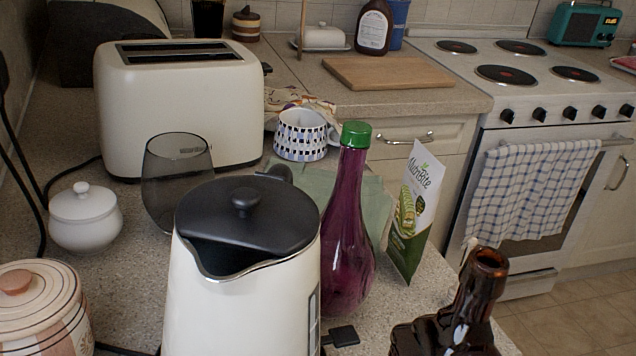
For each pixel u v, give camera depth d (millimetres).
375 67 1426
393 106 1254
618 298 2123
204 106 787
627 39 2242
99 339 546
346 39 1712
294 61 1443
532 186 1538
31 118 958
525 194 1552
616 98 1551
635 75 1742
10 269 469
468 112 1348
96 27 1051
